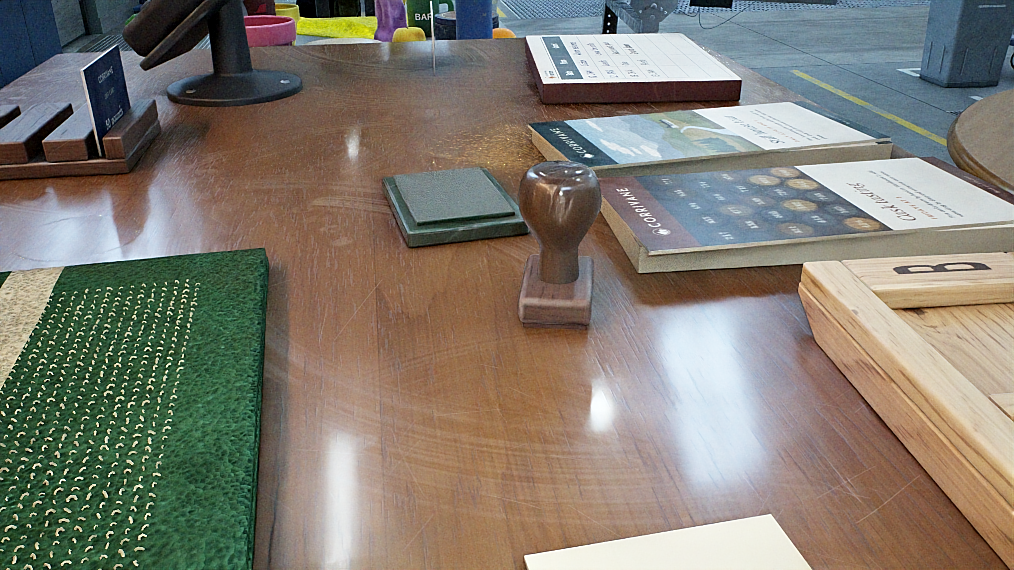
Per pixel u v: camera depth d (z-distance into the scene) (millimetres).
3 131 546
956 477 256
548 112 671
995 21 4622
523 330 357
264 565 238
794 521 253
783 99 703
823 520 253
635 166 515
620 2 4374
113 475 259
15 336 337
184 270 387
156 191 514
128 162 543
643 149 528
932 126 4079
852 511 256
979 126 1349
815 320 345
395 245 438
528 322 357
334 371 329
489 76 787
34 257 428
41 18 4131
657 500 261
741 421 298
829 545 244
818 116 594
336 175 538
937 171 487
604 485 268
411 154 576
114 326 344
